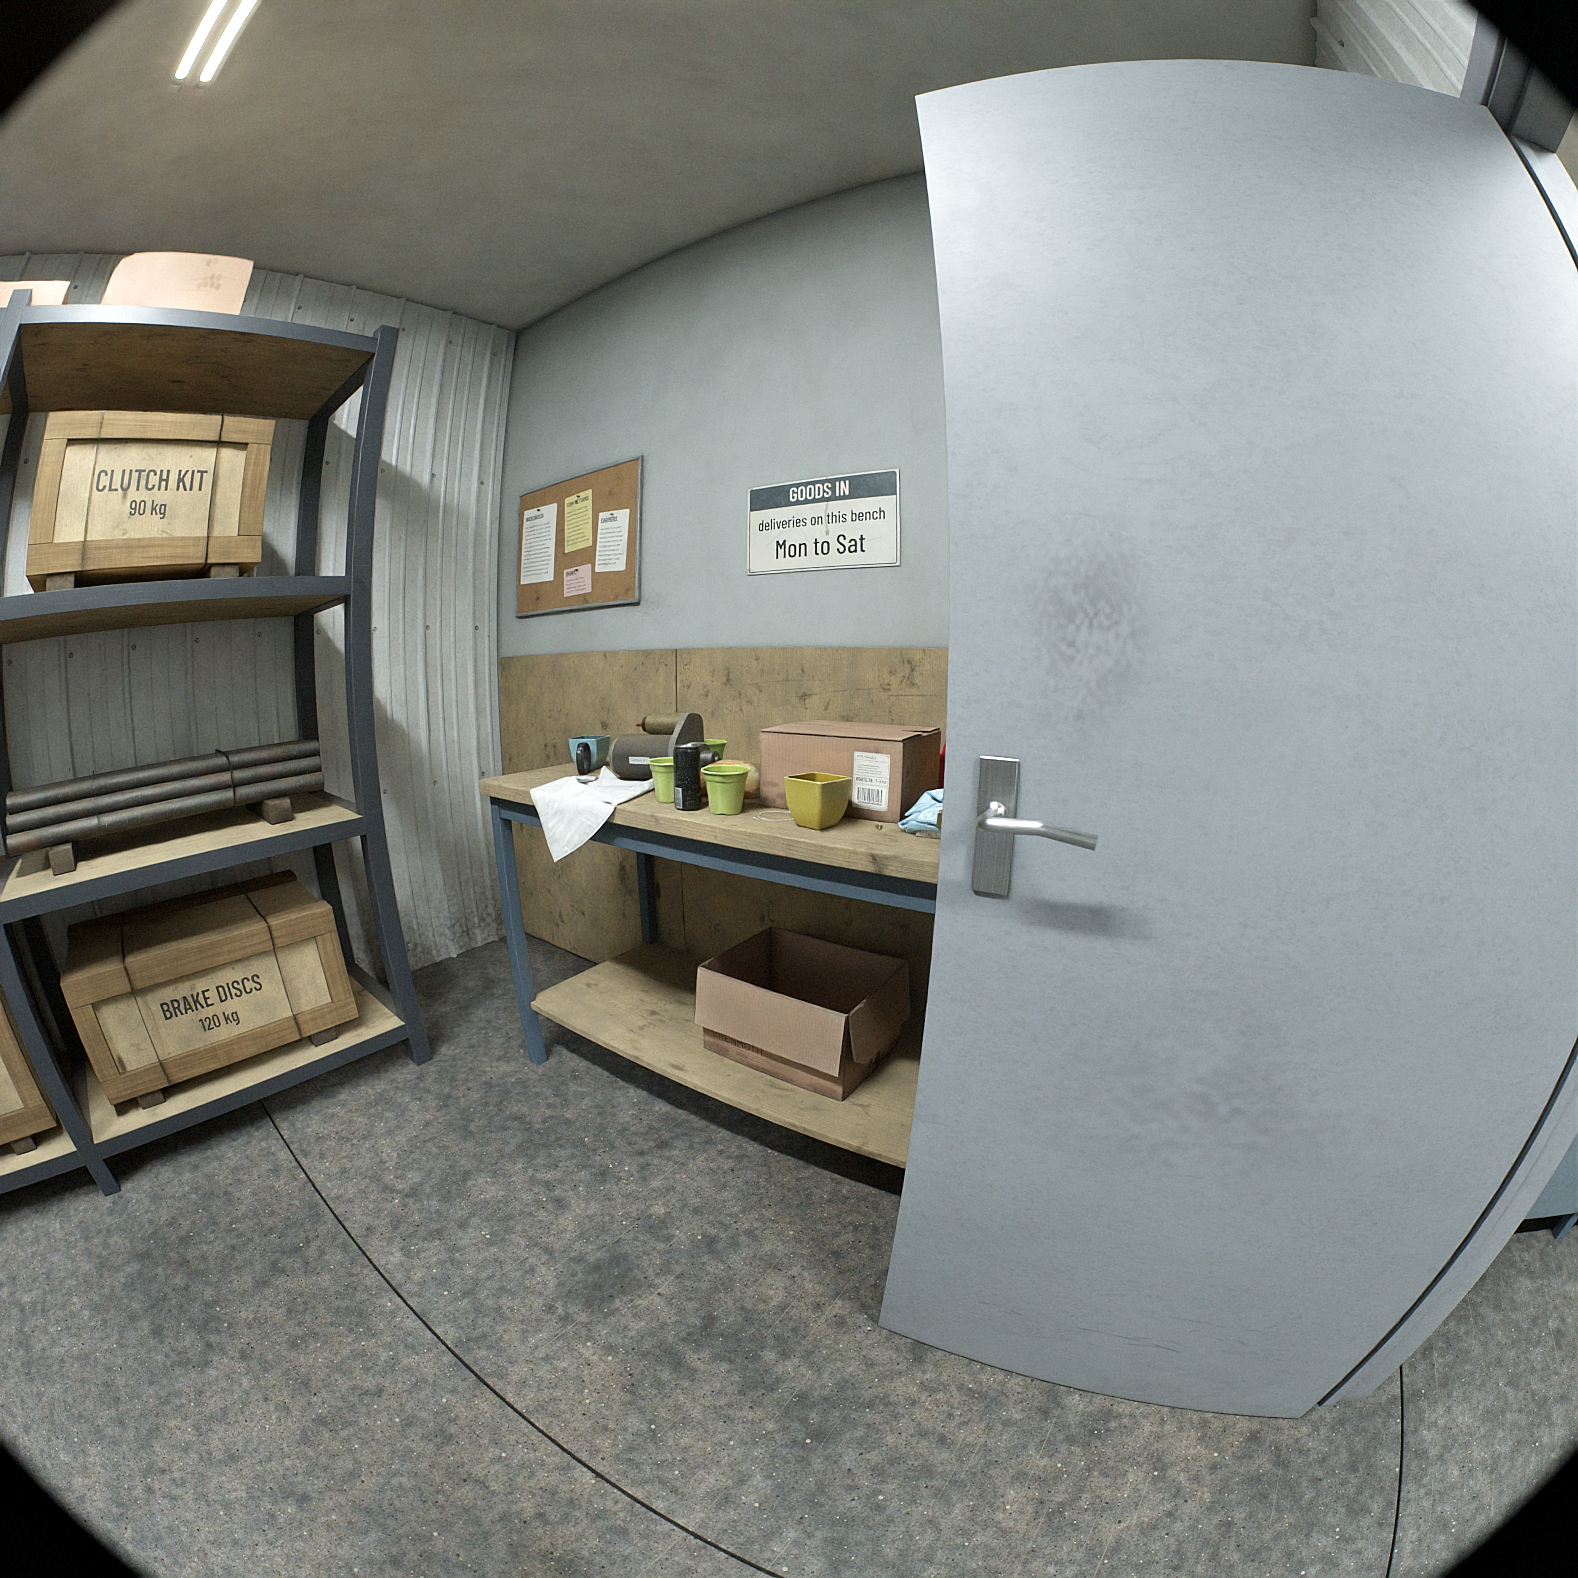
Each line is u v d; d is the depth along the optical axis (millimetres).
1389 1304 388
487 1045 1791
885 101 955
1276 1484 324
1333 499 418
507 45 629
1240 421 453
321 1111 1316
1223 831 536
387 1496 373
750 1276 1026
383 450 1838
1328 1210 468
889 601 1581
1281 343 403
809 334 1545
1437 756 397
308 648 1687
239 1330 569
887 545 1552
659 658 1986
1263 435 443
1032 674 623
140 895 1269
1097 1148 642
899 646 1588
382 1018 1596
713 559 1834
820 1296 975
